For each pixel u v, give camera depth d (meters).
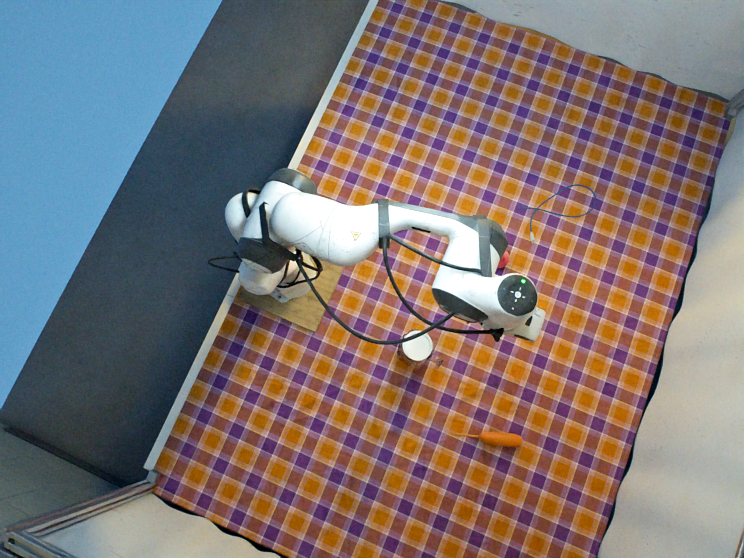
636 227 1.768
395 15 1.963
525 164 1.825
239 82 2.772
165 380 2.456
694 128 1.838
